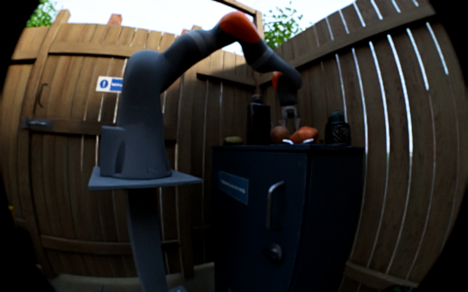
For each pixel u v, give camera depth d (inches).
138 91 16.16
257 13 52.02
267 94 47.87
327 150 13.67
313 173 12.81
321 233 13.74
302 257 12.15
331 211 14.70
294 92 29.80
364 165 22.25
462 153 7.46
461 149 7.64
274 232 14.72
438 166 10.81
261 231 16.53
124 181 13.69
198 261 39.02
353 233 19.52
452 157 8.89
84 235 23.09
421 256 9.48
